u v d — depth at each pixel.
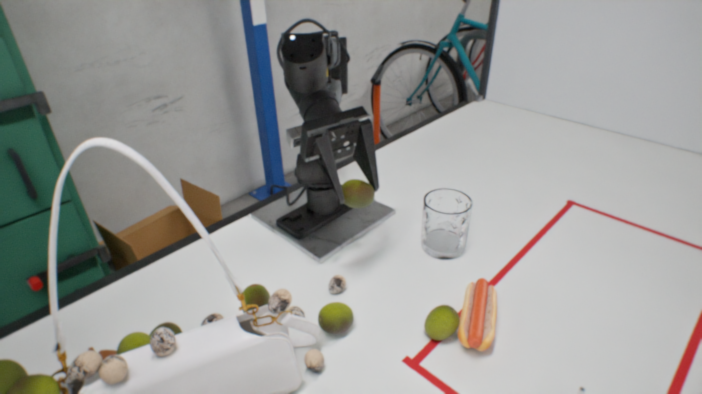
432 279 0.729
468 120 1.298
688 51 1.029
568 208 0.898
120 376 0.448
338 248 0.790
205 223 1.924
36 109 1.112
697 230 0.828
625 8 1.081
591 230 0.835
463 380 0.569
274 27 2.205
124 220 1.978
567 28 1.190
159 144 1.974
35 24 1.496
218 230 0.857
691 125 1.081
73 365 0.445
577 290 0.702
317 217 0.852
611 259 0.763
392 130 3.140
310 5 2.322
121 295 0.711
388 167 1.061
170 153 2.029
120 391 0.455
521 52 1.302
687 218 0.862
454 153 1.118
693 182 0.976
